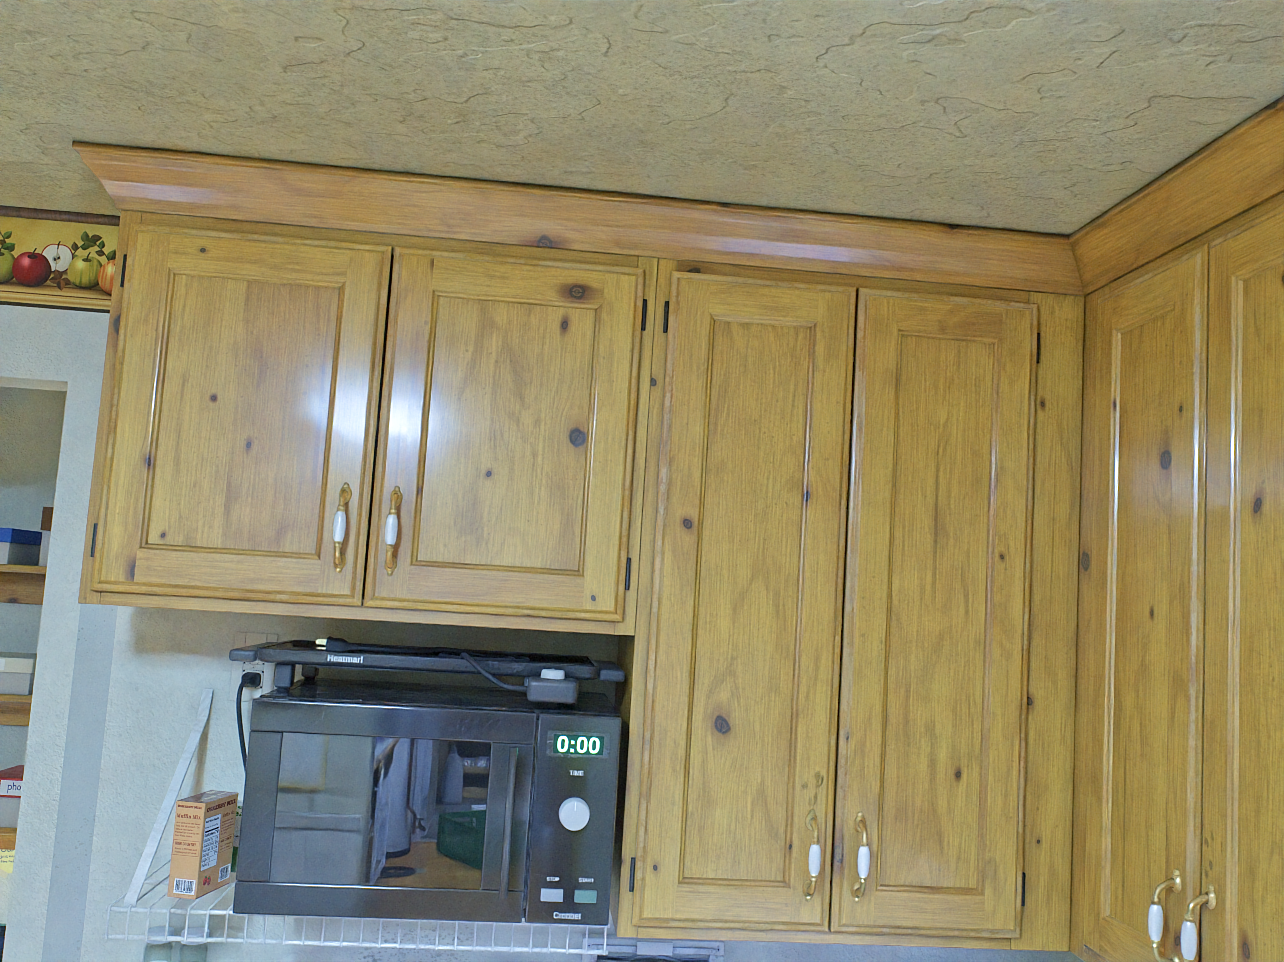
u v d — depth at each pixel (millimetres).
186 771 1797
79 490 1930
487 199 1689
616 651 1996
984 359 1776
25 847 1869
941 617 1731
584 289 1714
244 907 1535
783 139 1470
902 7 1131
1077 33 1160
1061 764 1740
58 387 2020
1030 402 1774
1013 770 1711
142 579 1610
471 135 1520
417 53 1293
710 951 1927
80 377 1947
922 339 1769
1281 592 1272
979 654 1731
